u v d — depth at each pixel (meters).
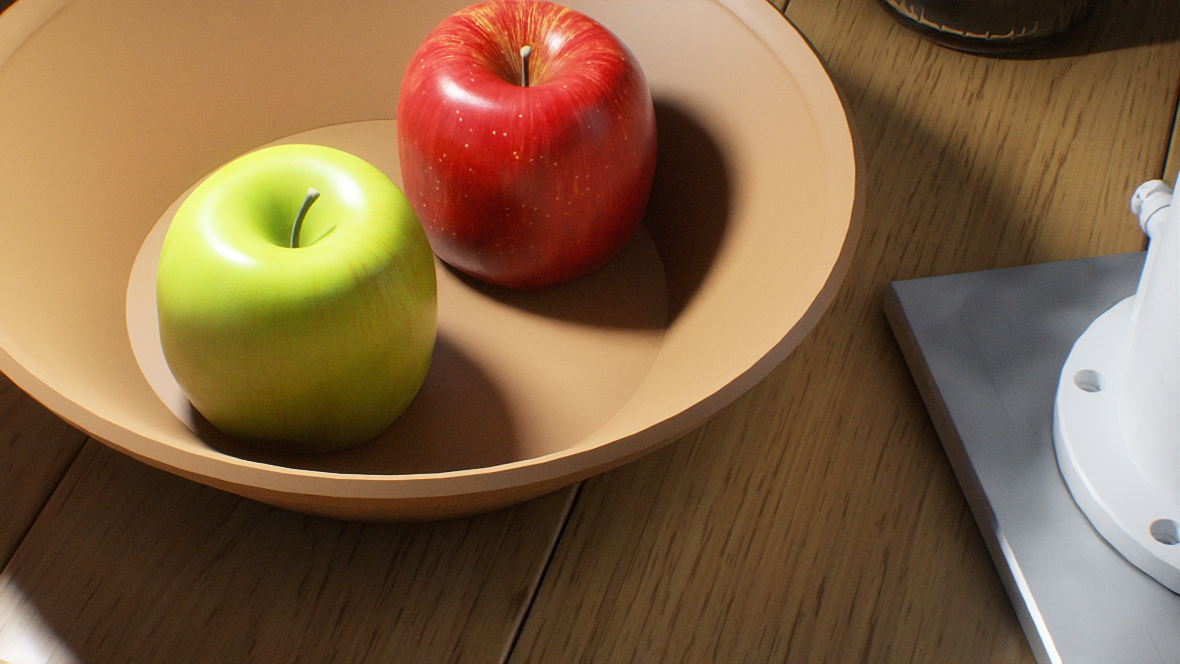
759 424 0.657
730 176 0.681
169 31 0.707
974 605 0.614
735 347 0.612
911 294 0.678
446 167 0.650
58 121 0.676
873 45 0.783
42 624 0.599
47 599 0.604
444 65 0.651
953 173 0.737
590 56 0.655
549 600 0.610
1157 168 0.743
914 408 0.664
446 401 0.648
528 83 0.664
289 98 0.726
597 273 0.687
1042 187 0.734
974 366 0.658
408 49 0.732
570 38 0.664
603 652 0.598
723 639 0.603
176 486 0.633
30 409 0.652
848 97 0.763
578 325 0.671
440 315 0.672
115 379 0.627
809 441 0.653
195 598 0.606
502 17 0.667
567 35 0.665
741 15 0.693
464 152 0.645
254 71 0.721
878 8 0.798
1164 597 0.601
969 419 0.643
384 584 0.612
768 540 0.627
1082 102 0.765
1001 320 0.672
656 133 0.675
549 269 0.667
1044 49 0.785
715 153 0.689
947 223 0.720
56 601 0.604
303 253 0.595
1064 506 0.622
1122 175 0.740
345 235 0.601
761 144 0.675
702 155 0.692
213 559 0.616
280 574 0.613
